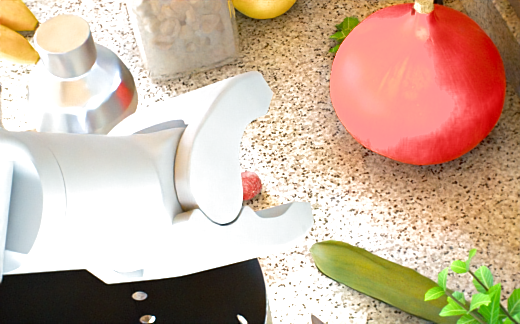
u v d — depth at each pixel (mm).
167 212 623
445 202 1150
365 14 1315
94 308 903
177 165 633
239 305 869
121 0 1368
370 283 1066
